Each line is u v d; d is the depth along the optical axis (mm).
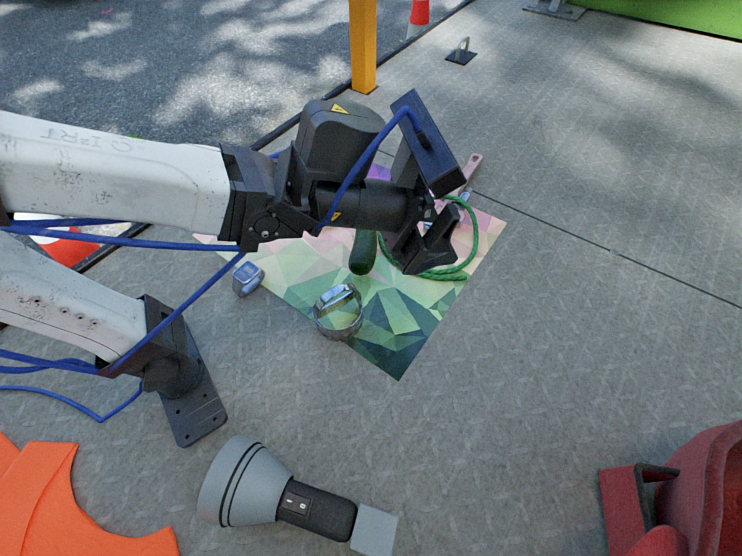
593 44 1130
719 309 580
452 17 1277
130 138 263
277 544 417
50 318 315
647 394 506
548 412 495
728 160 792
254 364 545
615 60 1067
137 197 258
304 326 580
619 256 647
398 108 350
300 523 375
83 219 268
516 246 666
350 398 512
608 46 1120
